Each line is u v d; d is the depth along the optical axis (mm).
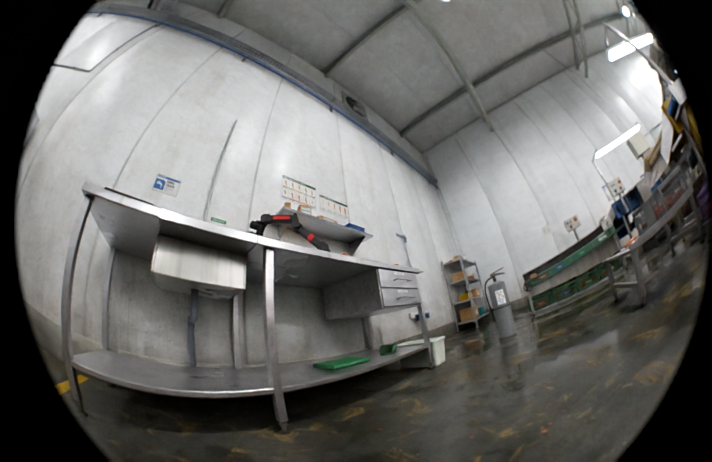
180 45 1412
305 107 2908
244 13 2331
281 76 2681
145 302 774
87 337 317
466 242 5186
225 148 1608
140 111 996
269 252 928
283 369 1082
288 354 1352
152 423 260
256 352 1192
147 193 991
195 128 1448
